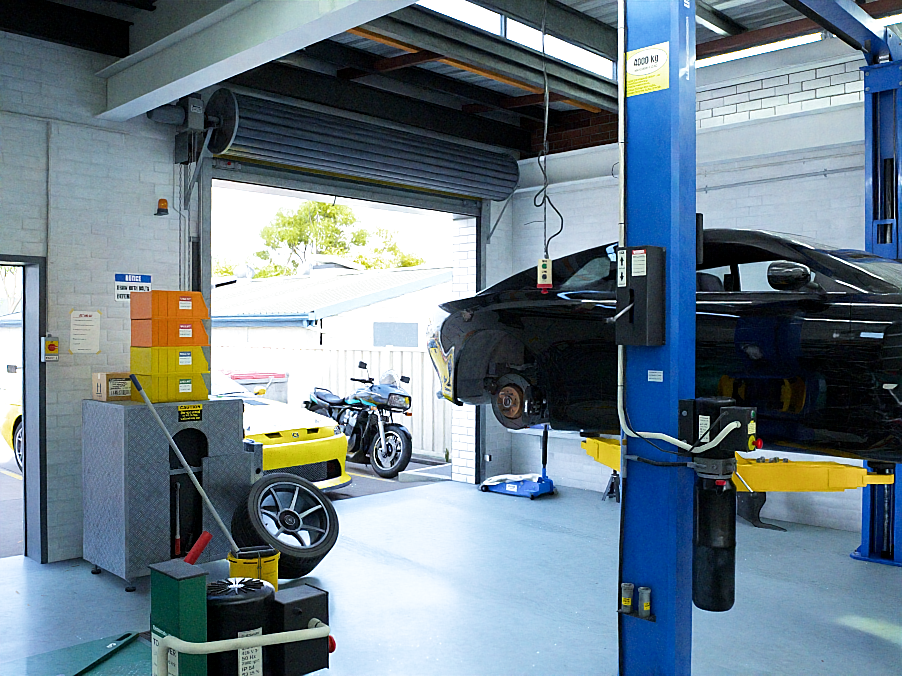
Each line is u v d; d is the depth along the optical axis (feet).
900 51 19.022
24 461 19.397
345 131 22.809
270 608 5.609
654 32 11.479
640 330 11.242
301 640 5.733
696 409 11.128
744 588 17.312
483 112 29.402
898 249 18.879
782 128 23.476
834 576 18.102
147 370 17.358
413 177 25.097
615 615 15.696
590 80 23.801
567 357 15.130
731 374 13.068
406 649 13.990
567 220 28.832
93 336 19.643
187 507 18.244
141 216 20.486
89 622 15.083
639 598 11.481
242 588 5.626
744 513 23.032
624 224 11.807
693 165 11.611
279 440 24.661
